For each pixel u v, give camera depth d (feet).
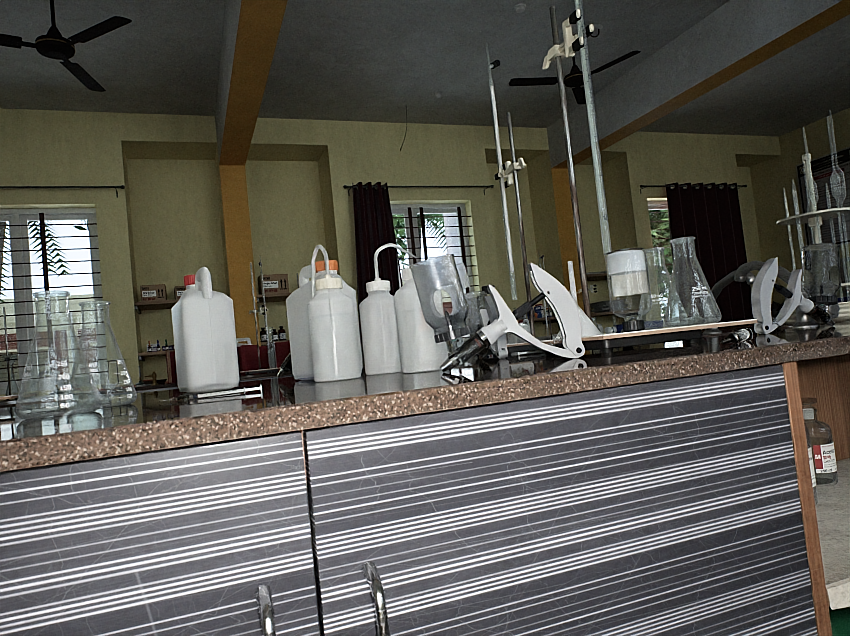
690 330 3.409
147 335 21.190
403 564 1.703
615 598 1.926
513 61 19.031
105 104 19.108
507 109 22.874
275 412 1.580
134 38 15.607
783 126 28.349
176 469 1.526
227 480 1.564
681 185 27.095
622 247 27.336
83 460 1.500
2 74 16.697
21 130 18.798
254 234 22.708
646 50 19.212
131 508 1.485
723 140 28.623
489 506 1.805
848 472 3.816
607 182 27.942
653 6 16.635
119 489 1.479
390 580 1.687
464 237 24.231
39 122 18.983
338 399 1.643
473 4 15.643
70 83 17.570
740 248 28.061
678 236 26.818
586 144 22.971
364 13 15.544
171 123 20.309
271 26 12.635
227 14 14.277
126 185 20.430
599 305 26.144
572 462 1.913
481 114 23.104
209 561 1.534
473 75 19.723
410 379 2.412
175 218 21.812
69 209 19.511
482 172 24.139
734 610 2.081
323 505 1.641
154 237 21.524
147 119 20.064
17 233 18.966
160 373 21.232
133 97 18.831
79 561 1.438
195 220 22.038
